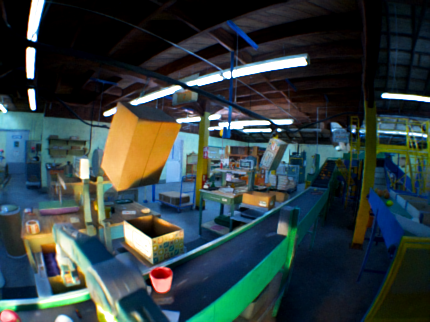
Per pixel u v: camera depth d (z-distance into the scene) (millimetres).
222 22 1756
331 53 2110
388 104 5369
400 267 661
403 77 3815
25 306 324
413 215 1113
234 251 1243
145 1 1579
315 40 2153
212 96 1625
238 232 1566
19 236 1446
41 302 401
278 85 3883
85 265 285
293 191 7658
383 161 2787
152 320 221
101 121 5909
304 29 1769
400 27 2375
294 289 1737
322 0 1336
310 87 3446
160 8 1486
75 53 731
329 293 1560
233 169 3275
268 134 11873
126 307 222
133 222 1458
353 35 1764
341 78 3033
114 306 218
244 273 974
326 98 3893
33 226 883
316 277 1914
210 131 10674
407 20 2009
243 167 3272
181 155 9167
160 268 837
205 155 4725
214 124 10026
